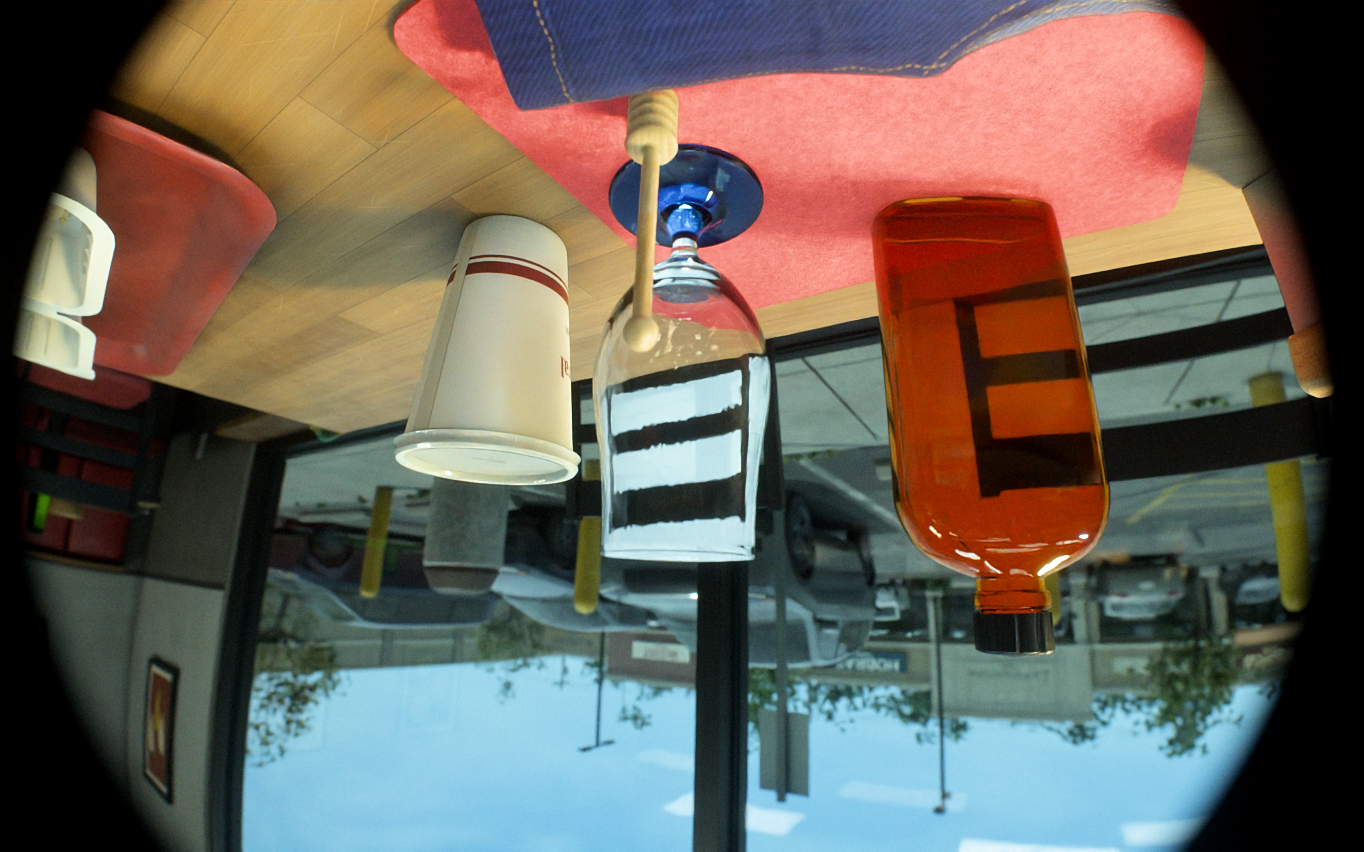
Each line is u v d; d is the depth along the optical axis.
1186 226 0.279
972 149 0.241
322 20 0.188
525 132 0.243
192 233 0.307
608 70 0.178
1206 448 0.544
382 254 0.342
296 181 0.275
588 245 0.331
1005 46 0.189
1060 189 0.260
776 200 0.283
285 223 0.309
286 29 0.190
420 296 0.392
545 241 0.310
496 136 0.250
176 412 2.746
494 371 0.270
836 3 0.152
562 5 0.162
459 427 0.257
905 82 0.210
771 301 0.380
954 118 0.225
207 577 2.021
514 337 0.279
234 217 0.276
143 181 0.260
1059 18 0.158
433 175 0.274
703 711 0.902
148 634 2.302
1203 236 0.285
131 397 1.524
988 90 0.209
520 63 0.178
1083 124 0.219
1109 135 0.223
